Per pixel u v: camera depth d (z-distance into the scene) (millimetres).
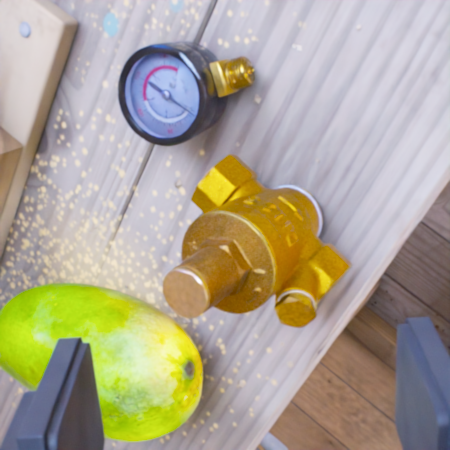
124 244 380
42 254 414
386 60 281
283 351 349
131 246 378
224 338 365
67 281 410
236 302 272
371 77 286
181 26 322
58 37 344
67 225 397
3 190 387
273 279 262
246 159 326
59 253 407
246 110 319
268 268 261
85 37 351
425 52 272
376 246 307
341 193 308
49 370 160
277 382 357
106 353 331
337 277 282
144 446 421
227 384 374
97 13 343
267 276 262
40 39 350
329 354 1247
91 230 389
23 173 393
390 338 1277
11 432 153
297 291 271
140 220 369
